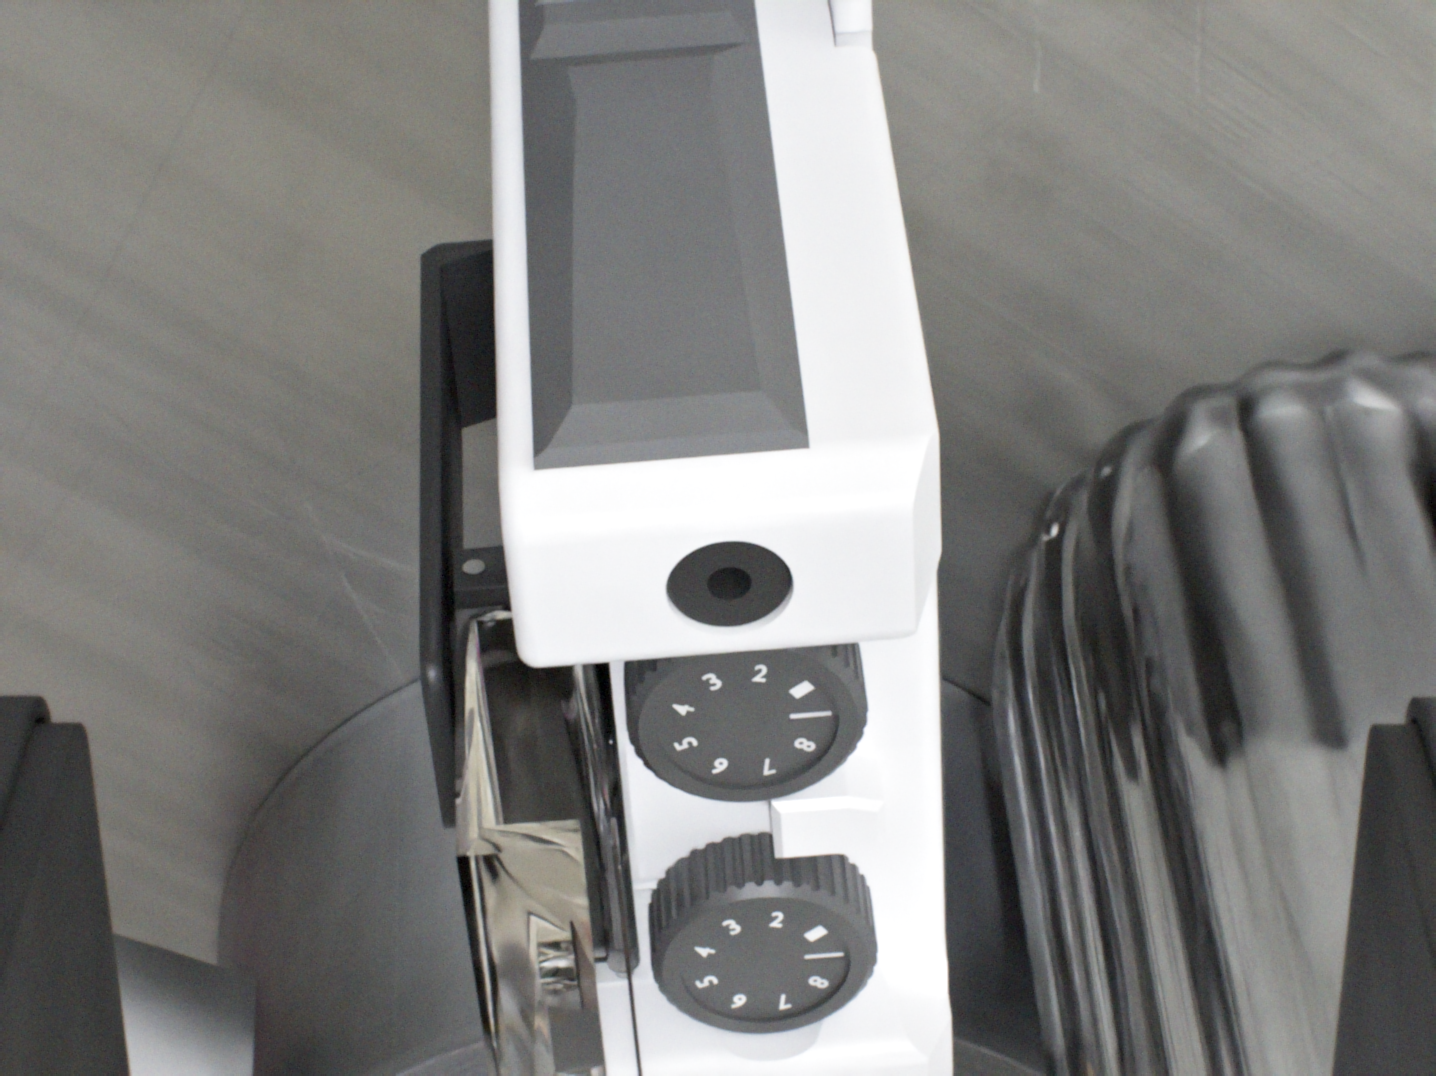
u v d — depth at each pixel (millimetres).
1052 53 303
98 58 298
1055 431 330
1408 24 303
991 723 350
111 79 299
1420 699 180
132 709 347
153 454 326
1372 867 181
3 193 306
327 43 298
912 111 306
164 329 317
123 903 364
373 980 321
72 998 180
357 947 325
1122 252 317
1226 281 320
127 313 315
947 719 345
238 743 350
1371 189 314
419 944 320
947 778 338
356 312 317
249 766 353
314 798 346
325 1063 318
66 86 300
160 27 296
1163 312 322
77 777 181
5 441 324
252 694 346
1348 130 310
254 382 321
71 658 342
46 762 178
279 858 346
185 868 361
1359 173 313
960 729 345
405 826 332
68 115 301
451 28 298
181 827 358
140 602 338
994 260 317
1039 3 299
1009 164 310
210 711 347
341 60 299
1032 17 300
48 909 174
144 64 299
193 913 366
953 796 337
